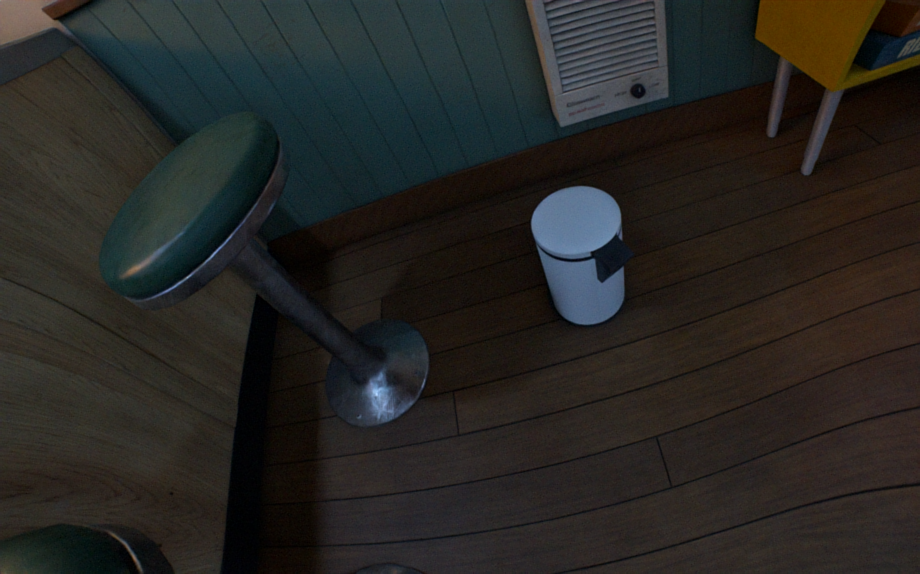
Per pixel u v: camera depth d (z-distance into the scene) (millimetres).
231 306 1082
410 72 962
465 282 1133
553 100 1000
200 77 863
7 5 692
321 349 1150
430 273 1189
